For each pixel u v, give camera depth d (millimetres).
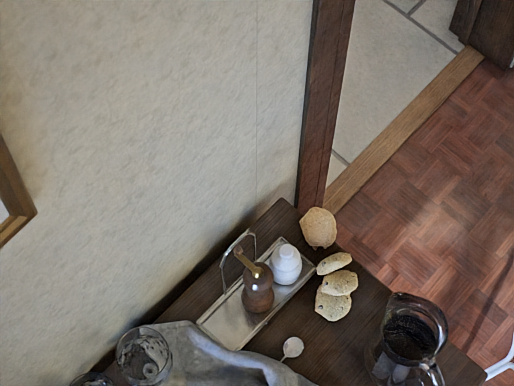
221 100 1154
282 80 1276
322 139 1584
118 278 1282
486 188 2458
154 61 946
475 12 2508
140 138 1043
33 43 753
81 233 1084
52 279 1104
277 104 1324
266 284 1363
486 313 2302
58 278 1116
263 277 1362
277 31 1147
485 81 2609
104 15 812
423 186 2459
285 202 1555
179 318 1465
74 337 1296
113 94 924
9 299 1042
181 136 1131
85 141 943
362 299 1480
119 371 1425
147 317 1506
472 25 2562
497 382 2222
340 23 1277
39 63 780
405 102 2573
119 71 902
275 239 1526
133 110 983
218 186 1358
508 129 2539
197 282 1492
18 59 751
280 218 1542
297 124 1457
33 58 768
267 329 1458
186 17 937
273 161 1486
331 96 1463
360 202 2437
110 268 1233
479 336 2275
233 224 1541
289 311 1471
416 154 2501
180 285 1533
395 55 2643
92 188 1029
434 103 2568
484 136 2528
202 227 1425
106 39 842
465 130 2536
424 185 2460
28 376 1251
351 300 1480
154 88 987
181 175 1215
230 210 1479
